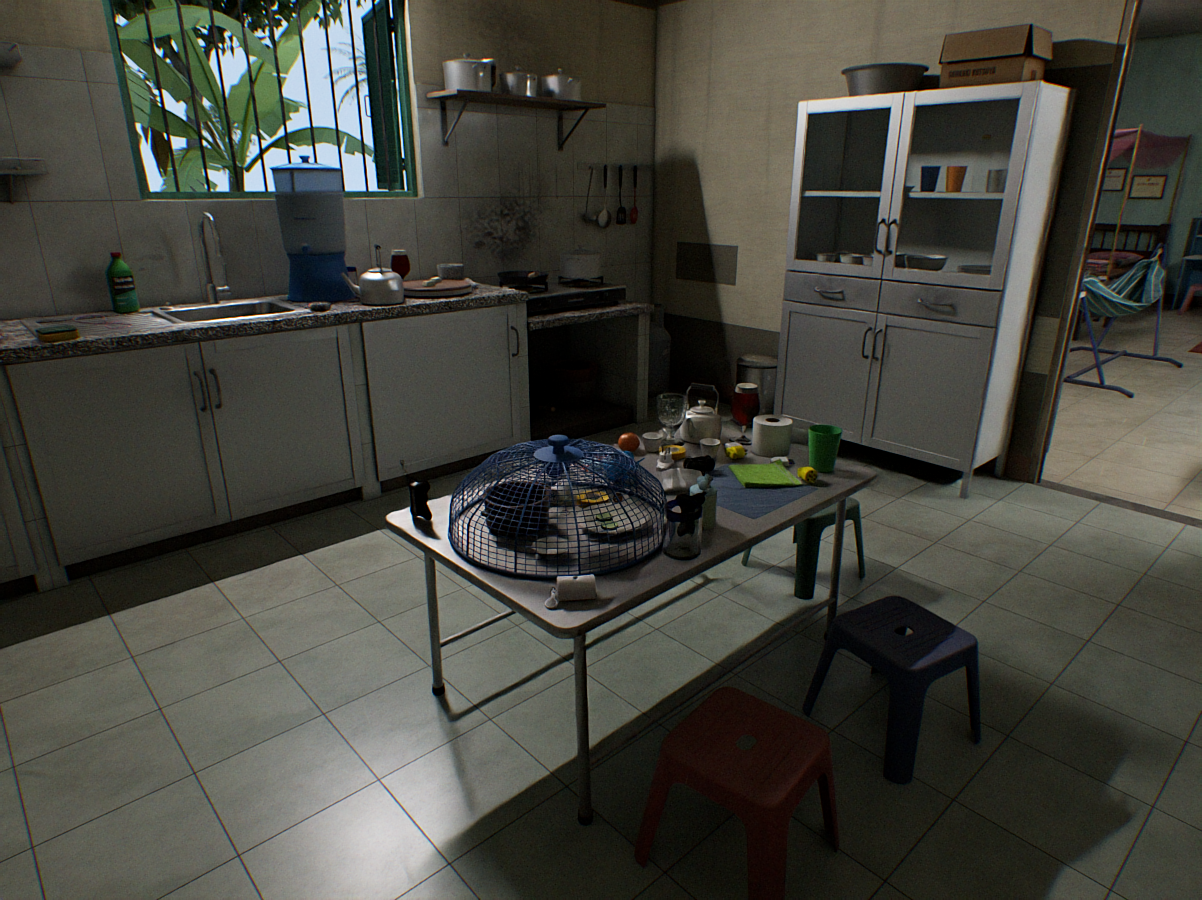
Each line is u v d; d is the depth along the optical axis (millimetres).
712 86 4145
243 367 2687
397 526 1721
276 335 2729
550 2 3830
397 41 3424
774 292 4150
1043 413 3274
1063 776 1700
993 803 1625
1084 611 2362
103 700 1936
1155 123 8288
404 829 1553
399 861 1480
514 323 3432
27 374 2264
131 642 2181
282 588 2476
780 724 1466
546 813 1594
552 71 3940
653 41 4346
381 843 1520
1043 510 3098
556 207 4164
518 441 3623
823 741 1418
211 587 2480
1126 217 8674
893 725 1667
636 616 2324
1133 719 1884
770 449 2156
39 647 2156
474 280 3926
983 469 3518
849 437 3531
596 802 1623
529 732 1830
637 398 4139
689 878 1446
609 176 4364
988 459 3301
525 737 1813
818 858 1490
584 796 1545
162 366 2511
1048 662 2108
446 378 3270
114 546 2542
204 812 1593
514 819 1579
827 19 3583
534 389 4396
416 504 1727
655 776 1425
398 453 3202
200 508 2708
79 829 1550
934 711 1909
